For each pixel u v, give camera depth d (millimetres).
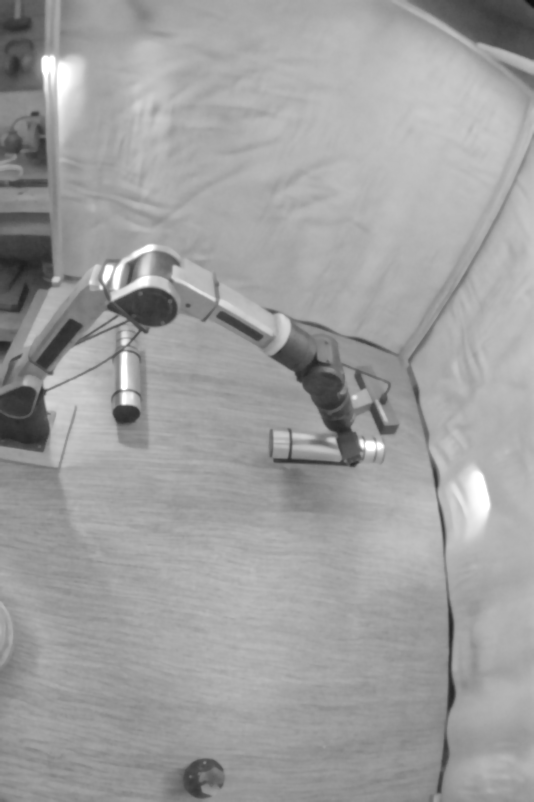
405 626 671
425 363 877
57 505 729
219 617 667
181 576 691
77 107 564
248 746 587
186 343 899
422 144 439
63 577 680
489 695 514
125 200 771
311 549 722
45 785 551
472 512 668
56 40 400
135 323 473
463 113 312
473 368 669
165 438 794
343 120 475
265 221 745
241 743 589
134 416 774
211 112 545
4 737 576
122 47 431
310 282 855
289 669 637
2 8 678
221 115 548
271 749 585
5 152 1312
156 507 737
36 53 933
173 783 562
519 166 322
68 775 560
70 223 836
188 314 473
